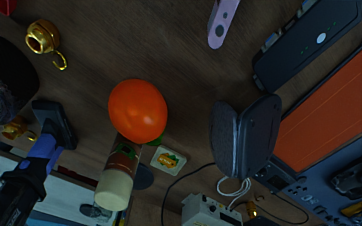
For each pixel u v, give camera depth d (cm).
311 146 43.2
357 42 28.8
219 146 36.4
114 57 31.0
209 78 33.2
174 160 47.8
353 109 36.2
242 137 29.7
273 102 32.1
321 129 39.7
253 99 36.0
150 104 29.4
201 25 27.6
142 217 60.4
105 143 44.9
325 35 26.6
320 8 24.3
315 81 33.3
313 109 36.3
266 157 38.9
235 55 30.5
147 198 62.4
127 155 35.6
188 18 27.1
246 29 27.9
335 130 39.8
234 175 35.1
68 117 39.8
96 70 32.6
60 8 26.5
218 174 52.6
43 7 26.5
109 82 34.1
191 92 35.2
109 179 31.7
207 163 49.4
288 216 69.5
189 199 61.9
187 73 32.7
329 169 49.8
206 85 34.2
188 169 51.3
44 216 72.8
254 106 28.9
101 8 26.4
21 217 30.5
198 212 55.4
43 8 26.6
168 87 34.6
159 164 49.7
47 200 64.6
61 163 50.5
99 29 28.2
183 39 29.0
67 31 28.5
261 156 36.8
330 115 37.2
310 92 34.1
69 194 61.5
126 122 29.8
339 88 33.2
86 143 45.1
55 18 27.4
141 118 29.5
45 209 69.2
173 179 54.6
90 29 28.3
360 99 34.7
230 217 62.9
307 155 45.4
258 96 35.5
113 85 34.5
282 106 36.9
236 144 31.4
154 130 32.0
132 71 32.6
